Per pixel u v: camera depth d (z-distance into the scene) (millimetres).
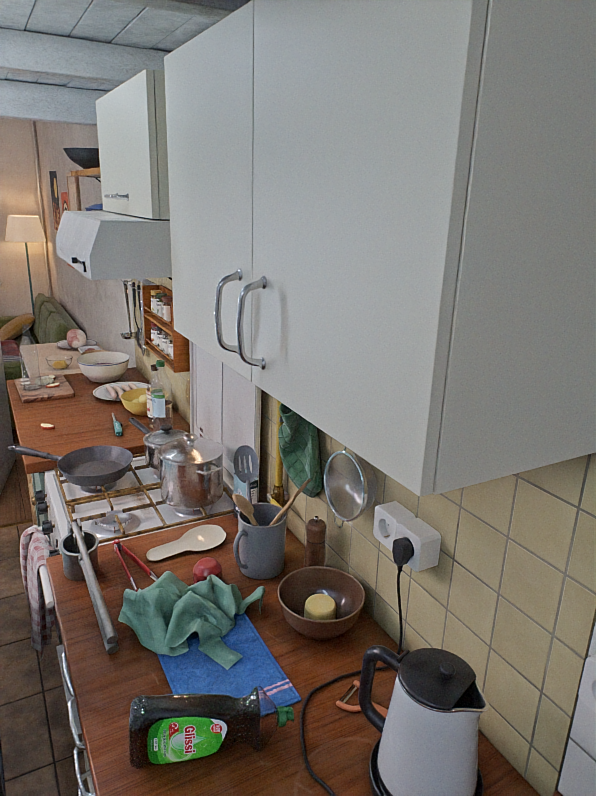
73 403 2599
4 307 6255
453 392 598
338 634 1220
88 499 1827
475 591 1023
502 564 958
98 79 1817
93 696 1099
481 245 559
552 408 684
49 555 1665
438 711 836
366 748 1012
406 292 600
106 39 1756
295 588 1344
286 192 798
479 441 639
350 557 1390
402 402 628
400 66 566
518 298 604
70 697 1948
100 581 1422
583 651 839
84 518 1702
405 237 591
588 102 572
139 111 1381
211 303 1110
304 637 1263
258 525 1413
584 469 801
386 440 663
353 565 1382
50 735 2061
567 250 618
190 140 1102
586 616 827
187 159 1130
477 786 934
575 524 825
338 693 1123
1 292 6201
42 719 2119
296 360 832
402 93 569
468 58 495
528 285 605
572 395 695
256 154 864
